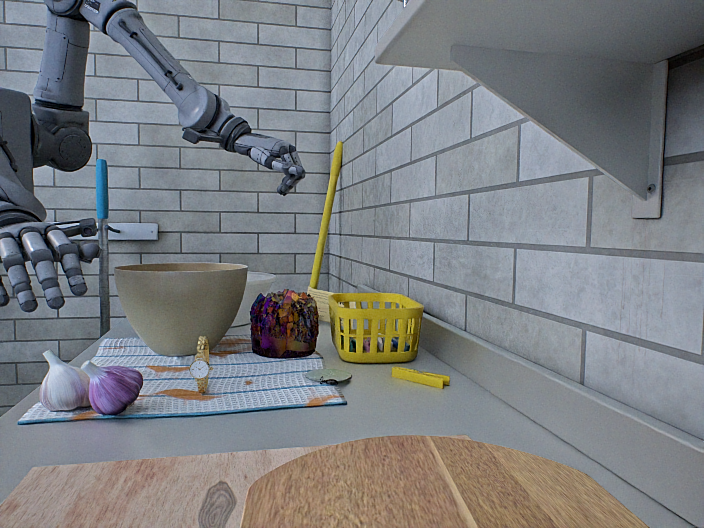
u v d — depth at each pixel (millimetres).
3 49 1438
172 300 654
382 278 1050
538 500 210
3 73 1442
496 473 233
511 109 550
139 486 351
